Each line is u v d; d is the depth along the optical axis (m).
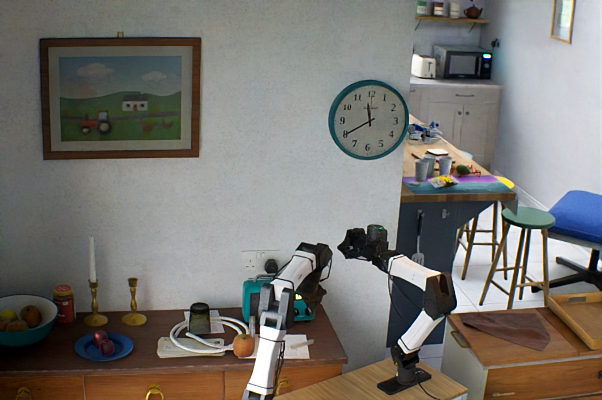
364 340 3.228
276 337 2.326
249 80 2.793
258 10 2.719
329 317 3.161
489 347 2.953
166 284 2.981
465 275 5.421
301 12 2.750
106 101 2.709
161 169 2.835
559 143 6.425
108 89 2.697
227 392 2.696
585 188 6.040
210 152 2.850
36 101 2.667
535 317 3.195
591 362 2.963
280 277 2.377
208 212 2.921
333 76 2.847
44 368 2.536
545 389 2.958
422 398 2.613
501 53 7.437
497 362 2.864
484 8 7.765
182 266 2.970
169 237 2.923
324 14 2.768
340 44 2.814
